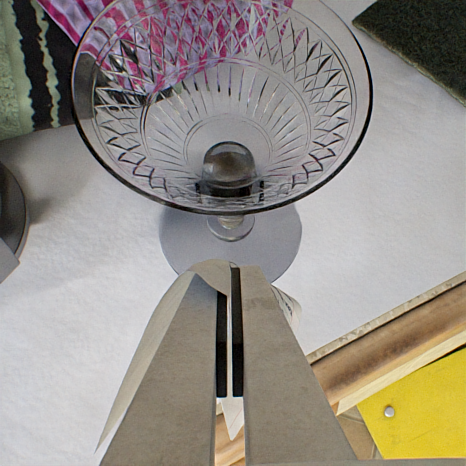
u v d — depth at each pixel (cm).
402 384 120.8
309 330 30.7
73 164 33.7
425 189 34.7
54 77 32.2
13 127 32.2
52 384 28.8
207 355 9.7
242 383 10.9
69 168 33.6
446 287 32.3
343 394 31.0
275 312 11.2
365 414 117.8
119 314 30.4
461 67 37.3
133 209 32.8
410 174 35.1
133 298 30.7
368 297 31.7
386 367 30.7
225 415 16.6
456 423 118.5
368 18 38.9
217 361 10.6
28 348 29.4
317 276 32.0
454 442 117.0
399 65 38.4
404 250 33.0
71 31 31.6
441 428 117.9
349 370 30.0
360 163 35.1
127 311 30.4
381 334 30.9
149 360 18.3
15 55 31.5
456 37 38.3
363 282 32.0
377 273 32.3
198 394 8.6
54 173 33.4
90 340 29.7
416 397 119.9
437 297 32.2
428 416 118.6
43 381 28.8
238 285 12.6
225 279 12.3
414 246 33.1
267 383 8.9
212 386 8.8
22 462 27.3
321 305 31.3
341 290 31.7
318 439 7.8
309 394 8.7
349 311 31.3
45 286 30.7
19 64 31.5
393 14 39.2
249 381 9.0
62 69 32.4
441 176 35.2
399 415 118.2
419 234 33.5
